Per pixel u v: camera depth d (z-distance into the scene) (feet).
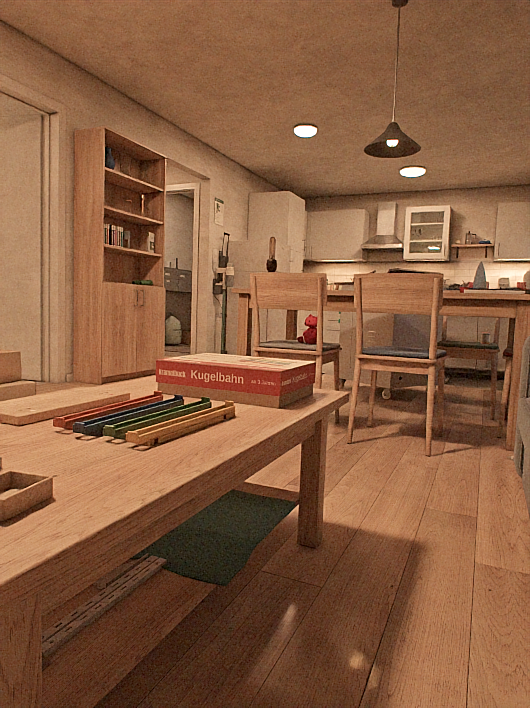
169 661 2.921
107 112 13.524
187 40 11.071
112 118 13.714
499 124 15.252
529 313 7.548
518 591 3.797
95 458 2.310
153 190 14.373
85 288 12.609
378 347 8.467
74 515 1.686
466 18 9.843
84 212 12.466
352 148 18.071
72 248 12.734
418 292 7.207
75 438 2.633
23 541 1.490
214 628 3.240
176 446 2.555
